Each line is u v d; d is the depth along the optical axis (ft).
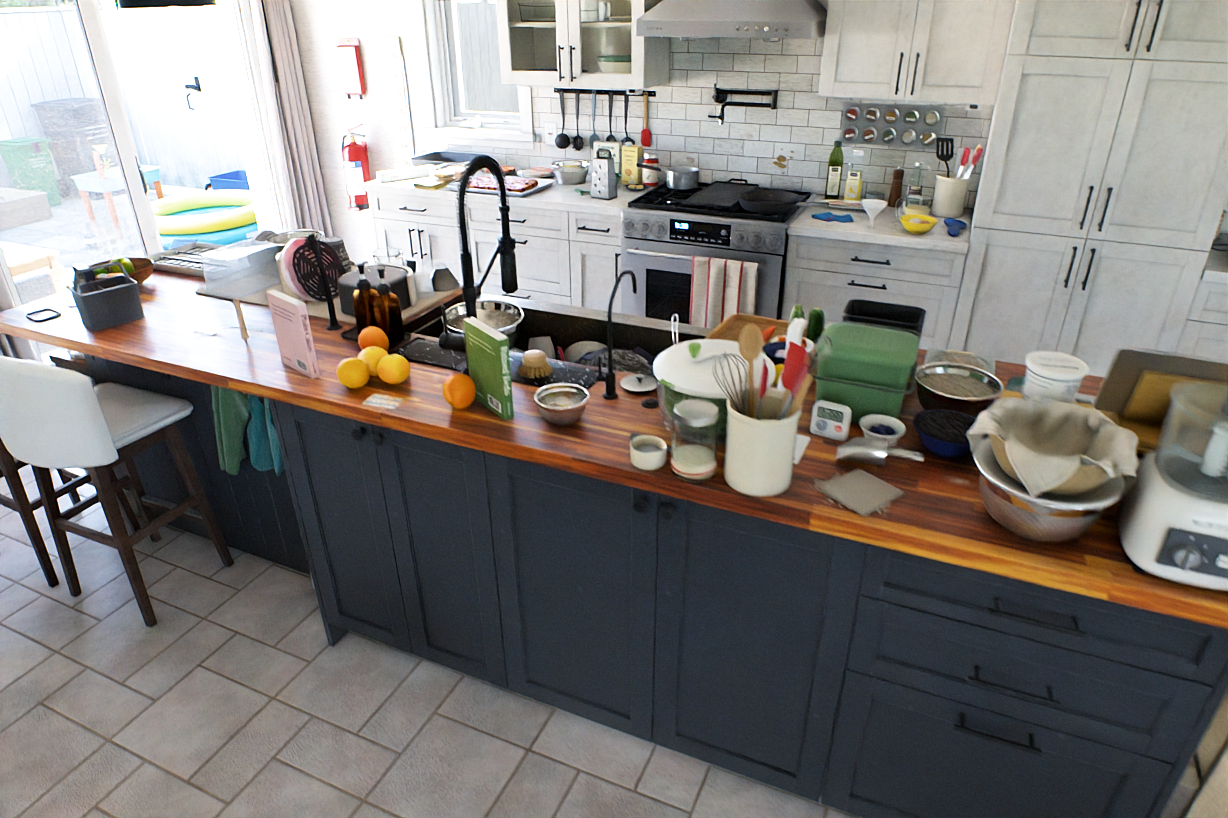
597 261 12.473
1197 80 8.301
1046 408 4.651
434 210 13.350
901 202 11.980
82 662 7.747
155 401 8.051
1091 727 4.703
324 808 6.332
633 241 11.803
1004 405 4.632
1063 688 4.696
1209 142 8.513
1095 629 4.444
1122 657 4.421
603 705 6.579
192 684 7.497
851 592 5.004
